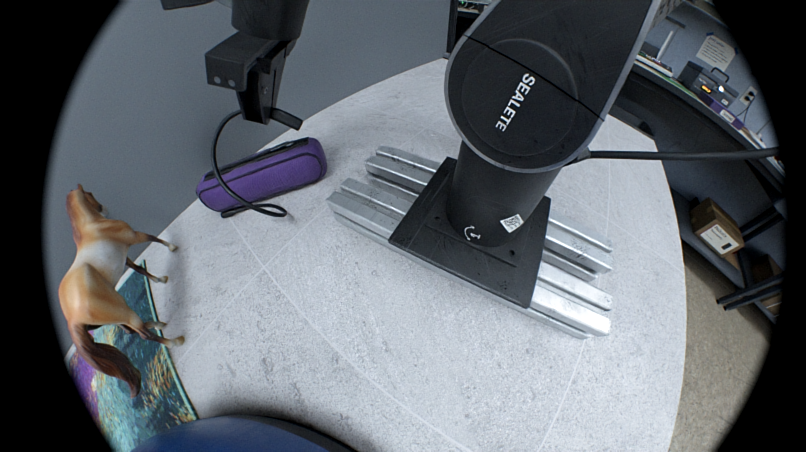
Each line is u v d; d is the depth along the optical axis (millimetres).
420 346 171
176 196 235
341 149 316
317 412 137
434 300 193
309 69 318
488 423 134
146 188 189
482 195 125
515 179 104
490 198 123
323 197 262
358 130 345
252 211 251
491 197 122
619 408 125
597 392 137
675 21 438
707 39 428
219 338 162
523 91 59
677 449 410
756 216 631
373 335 175
